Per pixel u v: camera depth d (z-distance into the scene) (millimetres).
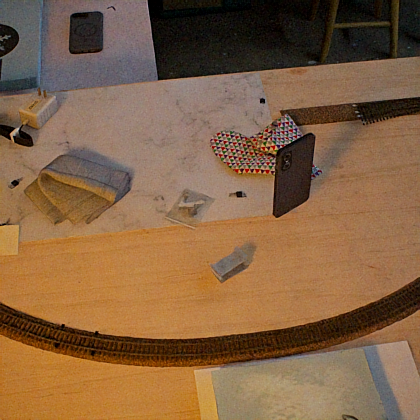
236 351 1114
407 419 1040
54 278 1216
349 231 1263
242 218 1286
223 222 1282
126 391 1084
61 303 1184
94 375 1102
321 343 1122
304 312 1163
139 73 1802
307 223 1277
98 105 1476
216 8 3447
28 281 1213
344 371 1069
